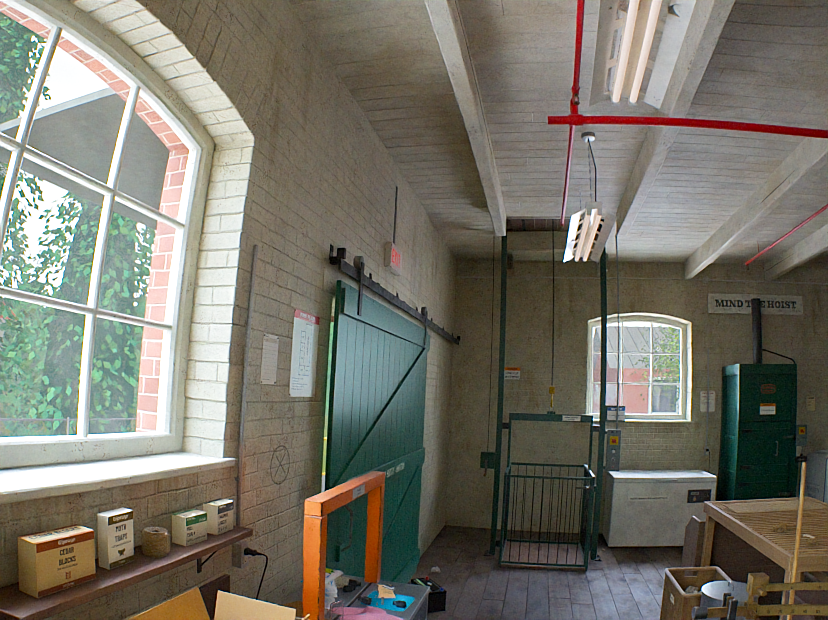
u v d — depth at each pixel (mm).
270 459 2256
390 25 2446
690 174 3866
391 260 3934
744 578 3933
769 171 3552
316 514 1828
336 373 2826
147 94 1698
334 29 2486
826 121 2625
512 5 2223
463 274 7223
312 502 1838
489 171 3717
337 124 2952
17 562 969
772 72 2340
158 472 1486
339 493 2006
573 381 6667
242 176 2055
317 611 1772
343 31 2503
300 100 2465
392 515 3953
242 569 1981
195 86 1791
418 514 4854
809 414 5787
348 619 2015
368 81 2991
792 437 5184
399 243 4342
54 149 2616
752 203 4062
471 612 3866
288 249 2416
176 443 1911
